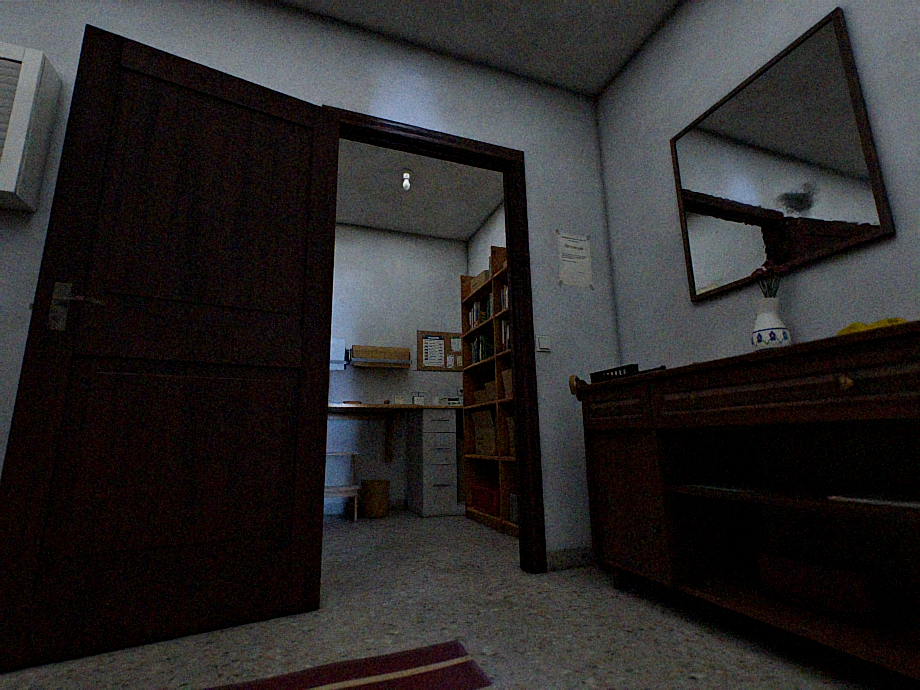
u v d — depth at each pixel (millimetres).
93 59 1534
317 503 1633
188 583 1396
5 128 1479
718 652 1209
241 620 1448
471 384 3579
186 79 1679
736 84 1807
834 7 1483
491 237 4036
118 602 1304
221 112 1726
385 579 1902
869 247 1355
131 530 1353
